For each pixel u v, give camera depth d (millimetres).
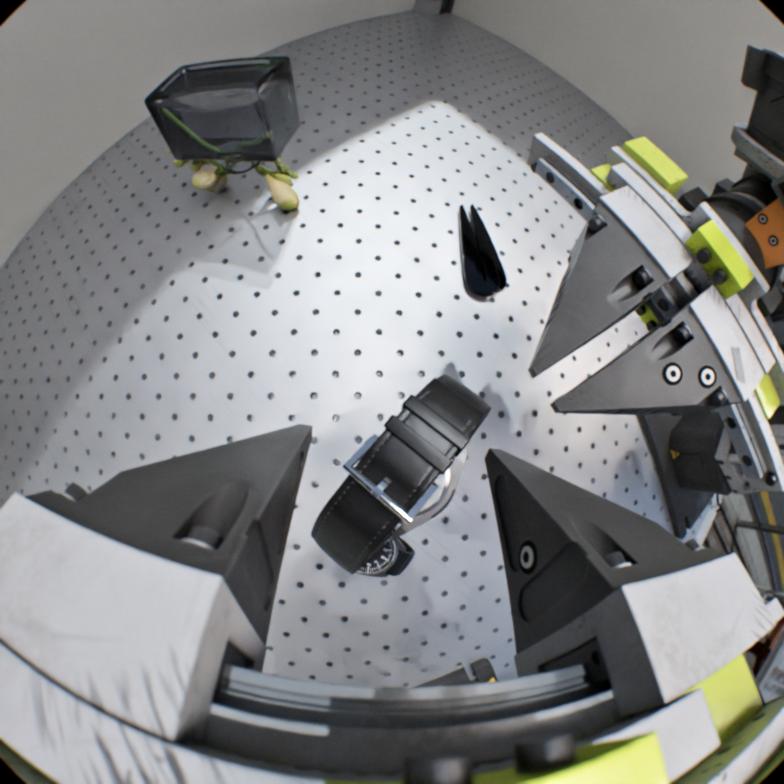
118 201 244
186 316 245
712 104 213
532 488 73
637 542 50
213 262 253
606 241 96
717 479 225
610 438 286
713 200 91
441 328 273
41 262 222
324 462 248
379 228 284
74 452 213
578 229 313
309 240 267
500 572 255
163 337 240
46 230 226
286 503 68
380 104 300
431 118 306
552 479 80
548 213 309
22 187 173
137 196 248
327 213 272
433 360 269
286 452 73
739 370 73
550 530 59
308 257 265
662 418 288
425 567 248
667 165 89
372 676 228
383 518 77
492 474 95
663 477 284
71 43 94
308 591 233
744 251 70
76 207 235
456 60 335
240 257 257
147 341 239
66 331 223
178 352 240
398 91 307
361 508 79
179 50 205
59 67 106
